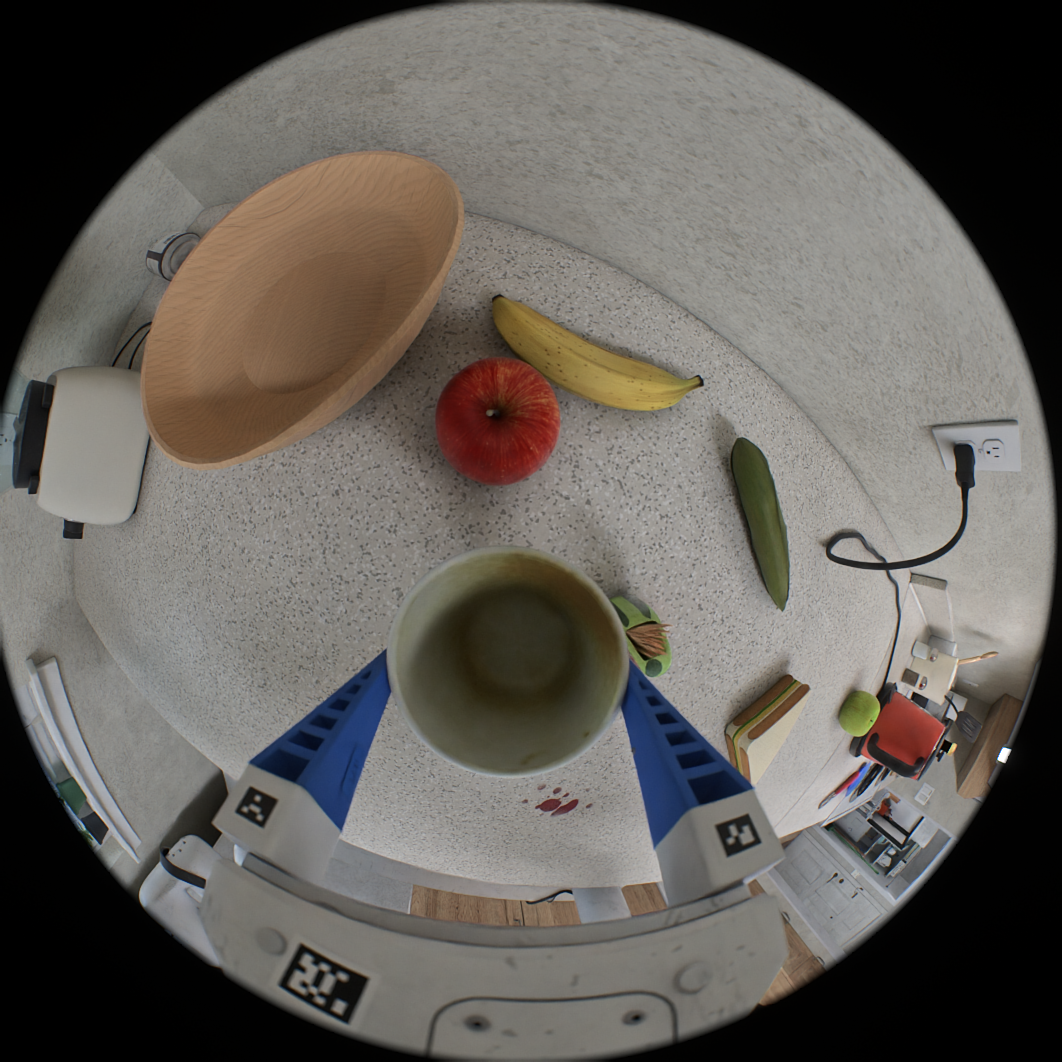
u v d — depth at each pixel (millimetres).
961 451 91
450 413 167
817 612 284
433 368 225
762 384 253
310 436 219
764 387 253
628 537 250
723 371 248
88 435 96
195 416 160
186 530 209
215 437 163
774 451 259
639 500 248
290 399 199
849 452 260
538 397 169
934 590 260
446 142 126
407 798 253
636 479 247
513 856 273
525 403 171
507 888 440
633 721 93
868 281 84
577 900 357
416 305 135
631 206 156
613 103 66
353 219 173
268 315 192
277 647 229
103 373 96
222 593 219
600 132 95
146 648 207
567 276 227
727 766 58
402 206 164
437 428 179
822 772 341
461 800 258
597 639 128
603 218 180
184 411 151
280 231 156
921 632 364
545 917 801
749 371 250
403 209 166
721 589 263
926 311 55
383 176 138
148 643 207
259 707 230
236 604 222
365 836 253
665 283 226
